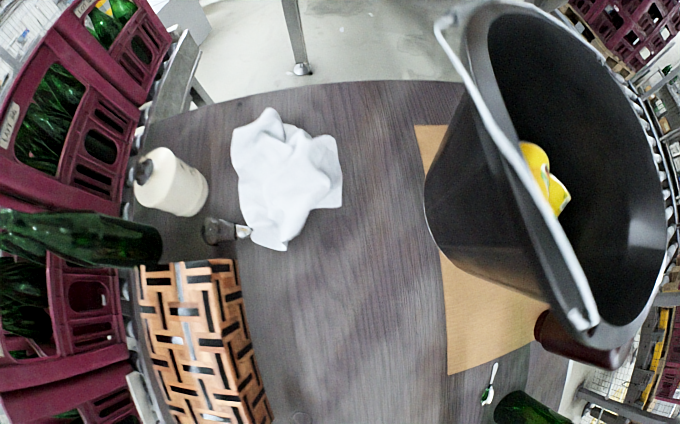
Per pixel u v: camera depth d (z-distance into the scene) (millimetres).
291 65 1231
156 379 276
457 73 1216
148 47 393
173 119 411
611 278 122
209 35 1373
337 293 328
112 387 188
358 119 397
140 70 387
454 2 1474
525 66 195
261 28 1350
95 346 201
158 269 253
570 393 670
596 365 125
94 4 156
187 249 344
